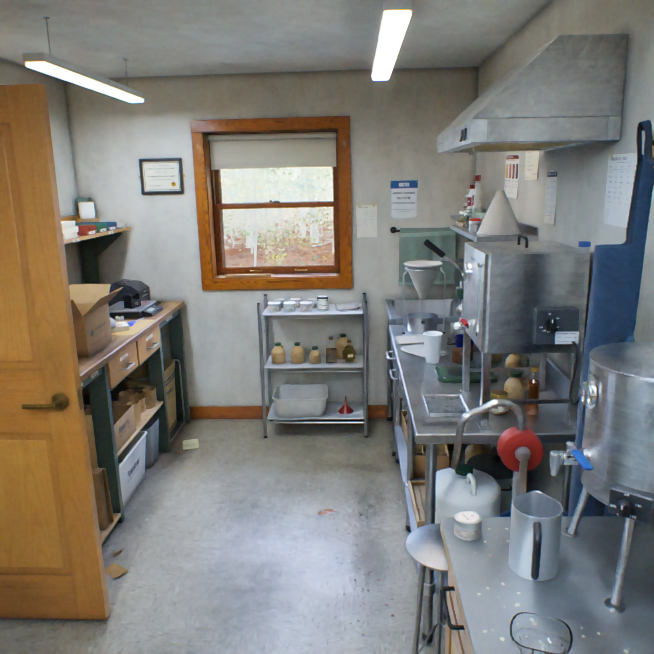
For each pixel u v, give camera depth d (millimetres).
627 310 1560
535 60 1773
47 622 2402
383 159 4002
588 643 1101
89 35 2797
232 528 3047
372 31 2863
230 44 3066
